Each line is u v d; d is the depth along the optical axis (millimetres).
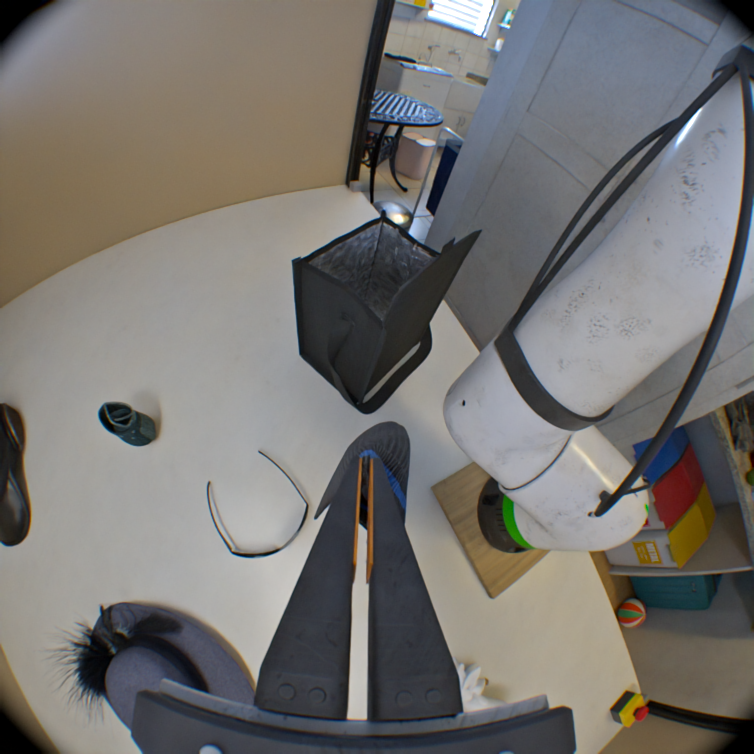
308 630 67
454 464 512
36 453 336
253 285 596
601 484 255
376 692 52
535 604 415
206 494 409
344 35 402
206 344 517
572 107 561
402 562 95
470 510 465
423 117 1368
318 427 495
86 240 509
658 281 117
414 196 2182
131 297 525
